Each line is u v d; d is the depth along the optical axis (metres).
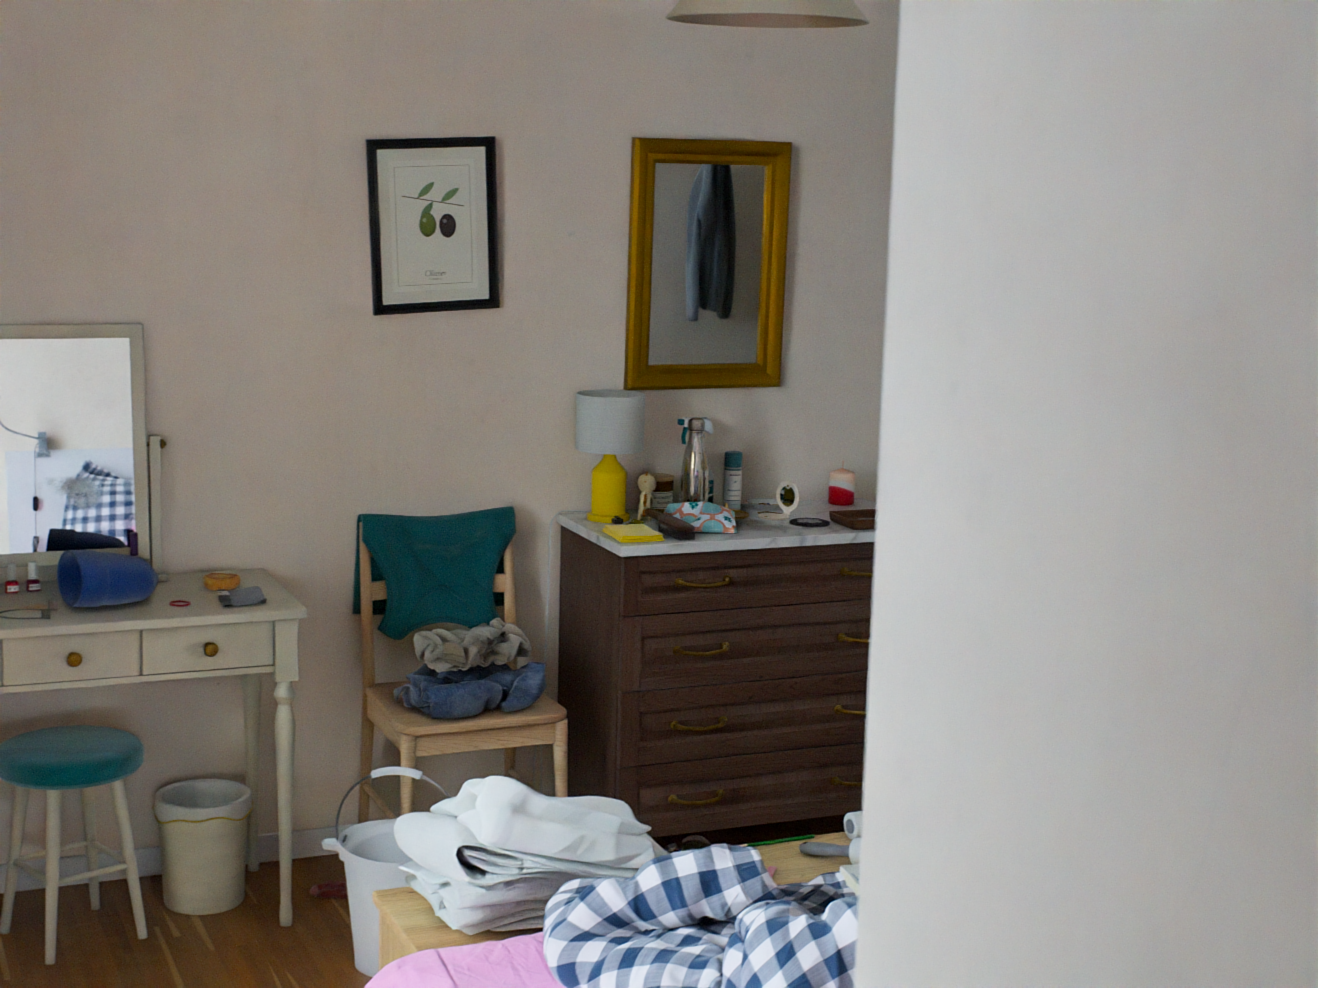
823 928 2.605
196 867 4.514
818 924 2.612
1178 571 0.636
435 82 4.726
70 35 4.385
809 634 4.888
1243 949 0.615
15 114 4.369
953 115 0.748
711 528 4.811
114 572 4.259
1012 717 0.729
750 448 5.229
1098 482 0.673
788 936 2.603
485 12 4.745
